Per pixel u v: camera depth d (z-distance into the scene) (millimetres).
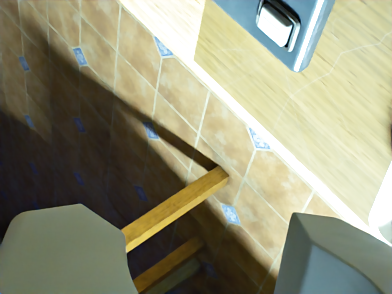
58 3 2572
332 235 152
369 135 282
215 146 2187
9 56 3287
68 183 3540
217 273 2652
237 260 2463
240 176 2160
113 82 2537
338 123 294
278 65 306
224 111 2044
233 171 2177
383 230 276
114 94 2585
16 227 140
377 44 255
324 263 141
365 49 261
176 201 2119
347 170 304
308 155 321
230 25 319
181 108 2237
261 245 2271
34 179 4000
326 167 315
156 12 363
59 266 119
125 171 2868
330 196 324
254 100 333
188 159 2375
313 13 251
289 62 277
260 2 270
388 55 253
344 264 135
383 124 273
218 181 2187
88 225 142
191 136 2277
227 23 320
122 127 2673
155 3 360
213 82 354
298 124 316
